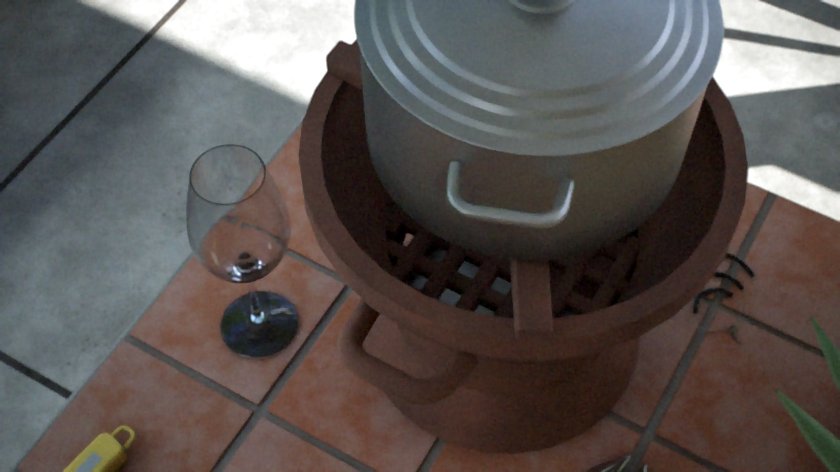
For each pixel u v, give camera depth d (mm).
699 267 823
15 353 1987
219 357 1079
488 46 726
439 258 1110
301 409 1051
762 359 1081
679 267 823
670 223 936
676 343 1089
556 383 990
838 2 2449
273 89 2311
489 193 746
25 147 2229
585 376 1009
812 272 1133
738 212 849
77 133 2247
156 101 2292
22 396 1942
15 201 2159
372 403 1054
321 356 1080
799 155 2228
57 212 2146
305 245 1147
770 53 2370
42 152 2222
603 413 1045
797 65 2353
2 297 2047
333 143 921
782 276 1130
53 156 2217
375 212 964
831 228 1161
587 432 1040
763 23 2415
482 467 1021
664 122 717
